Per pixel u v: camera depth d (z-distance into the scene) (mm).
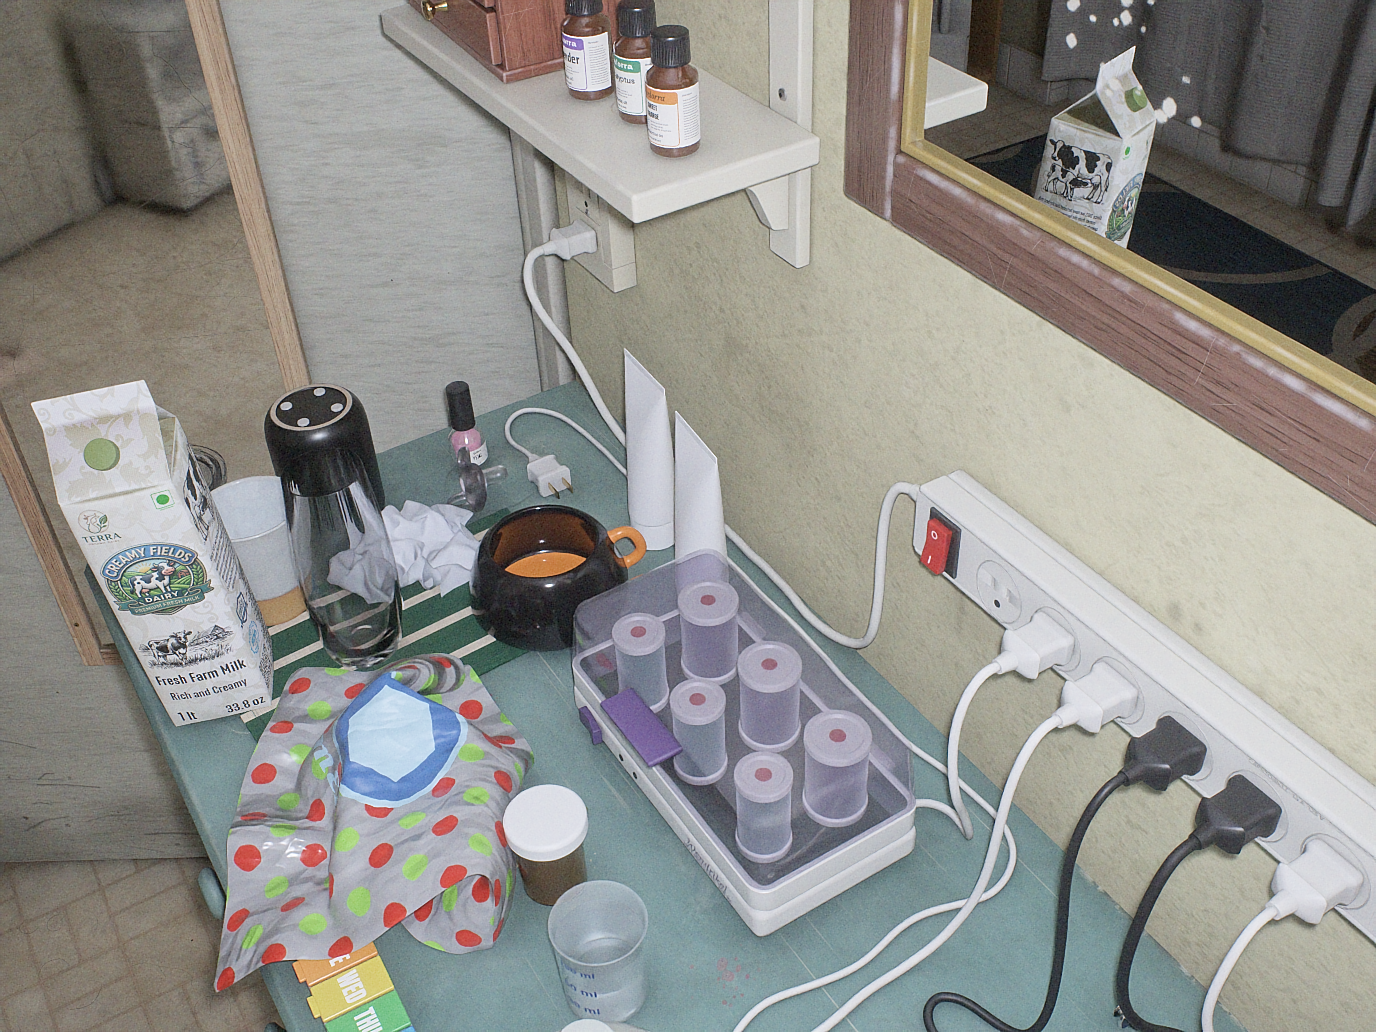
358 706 894
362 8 1181
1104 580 765
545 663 1025
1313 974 741
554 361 1332
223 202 1286
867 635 980
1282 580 659
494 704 991
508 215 1303
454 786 856
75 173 1266
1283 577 657
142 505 858
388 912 799
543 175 1209
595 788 934
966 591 833
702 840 849
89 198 1282
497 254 1329
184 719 986
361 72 1216
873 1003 804
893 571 966
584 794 930
